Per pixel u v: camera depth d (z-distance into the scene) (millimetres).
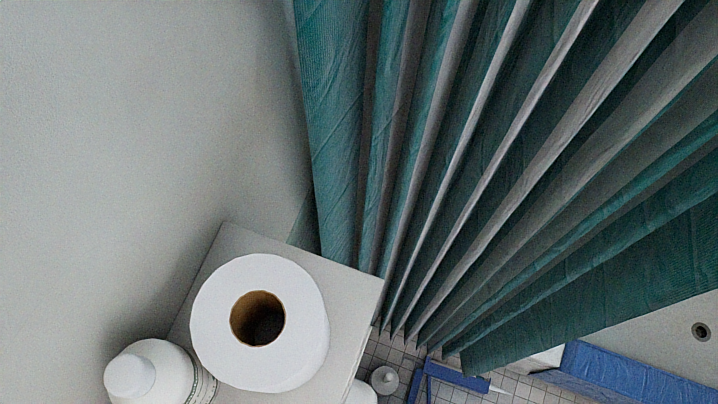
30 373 300
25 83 226
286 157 654
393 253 980
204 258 502
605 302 725
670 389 1496
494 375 1901
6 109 221
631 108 427
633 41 346
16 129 230
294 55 552
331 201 751
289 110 600
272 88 522
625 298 669
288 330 378
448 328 1360
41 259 276
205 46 365
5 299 260
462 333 1417
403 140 678
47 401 327
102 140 291
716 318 1915
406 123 643
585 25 415
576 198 620
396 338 1945
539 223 627
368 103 634
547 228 706
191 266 478
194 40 348
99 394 390
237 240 506
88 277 324
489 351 1346
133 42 287
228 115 442
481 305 1033
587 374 1515
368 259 1081
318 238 1070
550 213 592
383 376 1760
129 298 384
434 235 905
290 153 666
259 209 620
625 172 508
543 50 394
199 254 486
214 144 435
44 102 240
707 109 392
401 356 1923
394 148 692
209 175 447
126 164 321
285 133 616
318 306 384
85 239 307
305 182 801
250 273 393
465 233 860
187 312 482
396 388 1754
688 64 352
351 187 817
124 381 323
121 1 267
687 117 417
